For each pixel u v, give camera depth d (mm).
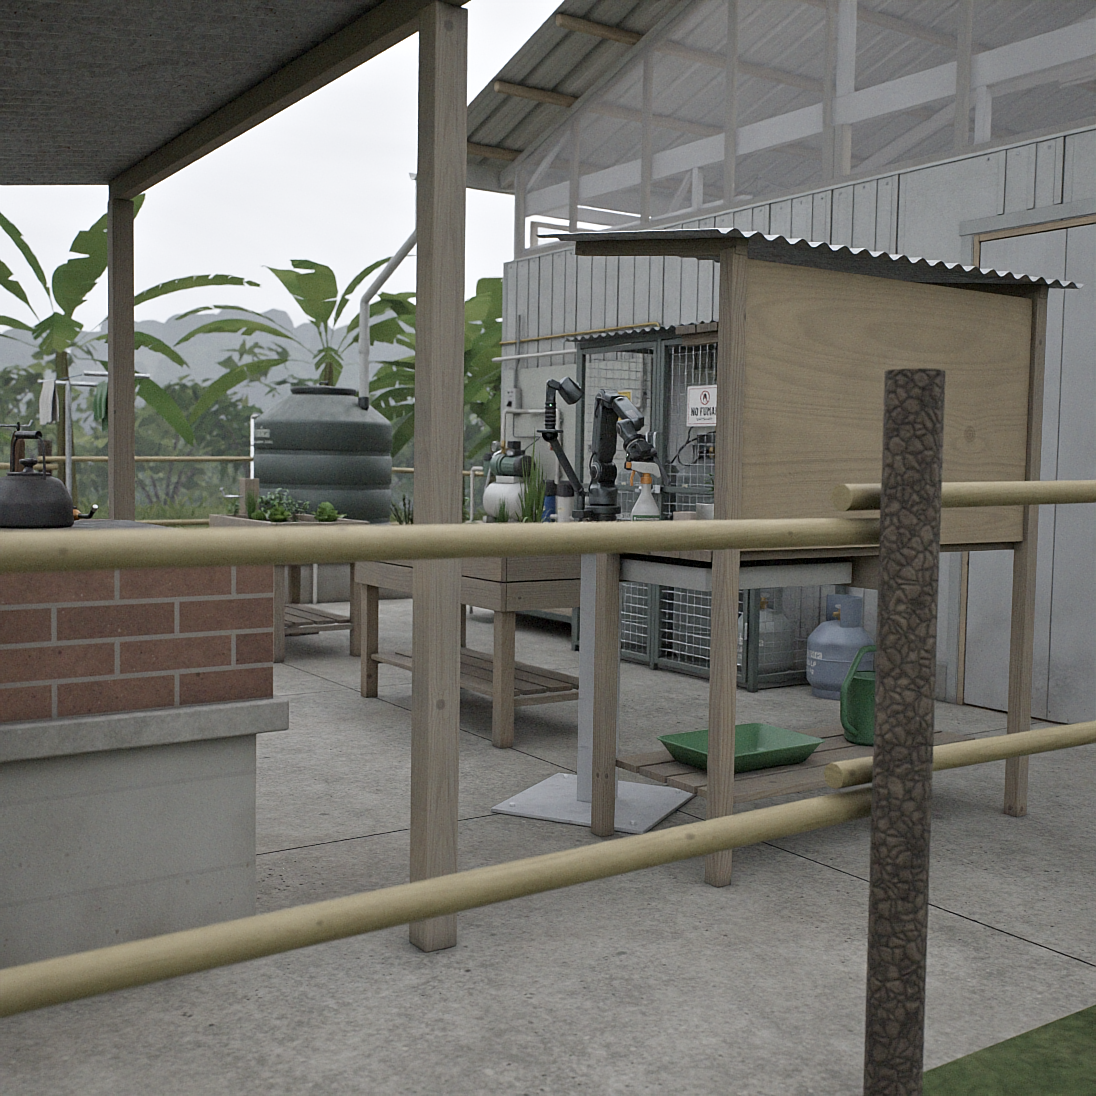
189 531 1424
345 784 4134
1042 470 5345
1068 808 3992
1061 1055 2306
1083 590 5197
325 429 9350
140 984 1422
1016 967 2709
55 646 2428
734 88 6918
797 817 1993
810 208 6412
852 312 3360
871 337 3408
